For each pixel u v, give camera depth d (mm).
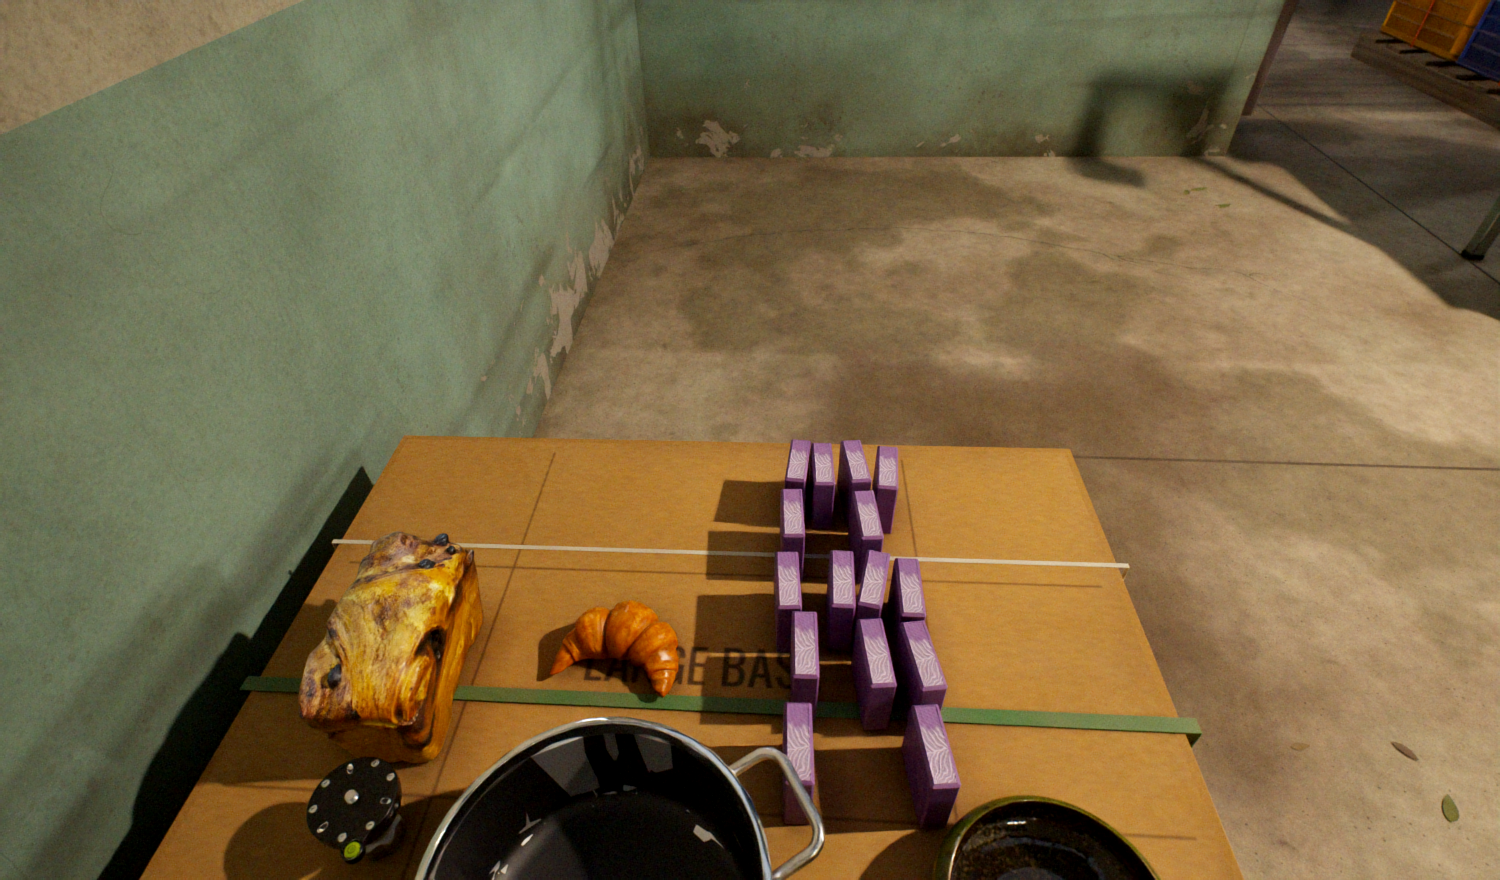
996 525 946
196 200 839
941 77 3063
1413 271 2421
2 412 640
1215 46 2911
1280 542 1605
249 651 942
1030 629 831
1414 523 1632
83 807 724
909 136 3223
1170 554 1591
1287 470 1766
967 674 792
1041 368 2097
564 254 2170
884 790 705
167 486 811
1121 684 777
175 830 700
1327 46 4312
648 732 636
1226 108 3049
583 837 680
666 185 3133
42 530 677
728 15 2982
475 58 1543
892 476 904
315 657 682
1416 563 1552
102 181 725
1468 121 3377
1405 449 1806
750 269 2575
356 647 677
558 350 2141
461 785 722
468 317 1545
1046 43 2953
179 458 826
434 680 714
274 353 971
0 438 639
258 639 957
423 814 703
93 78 713
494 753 745
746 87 3150
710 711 769
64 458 695
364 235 1165
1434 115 3446
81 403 710
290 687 805
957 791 632
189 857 681
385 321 1232
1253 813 1196
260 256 941
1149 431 1885
